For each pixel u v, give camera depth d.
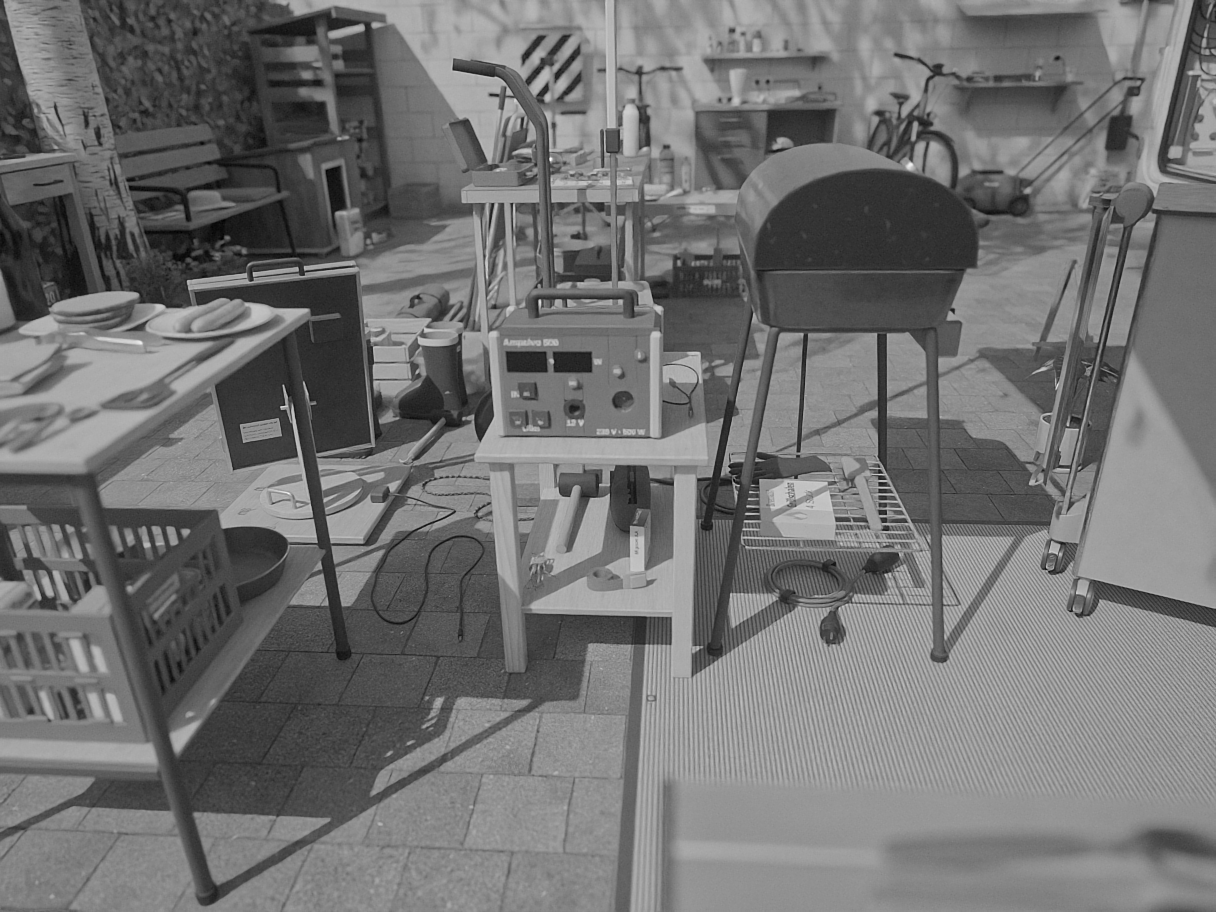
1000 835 0.499
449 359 2.979
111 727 1.220
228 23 6.016
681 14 6.863
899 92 6.432
